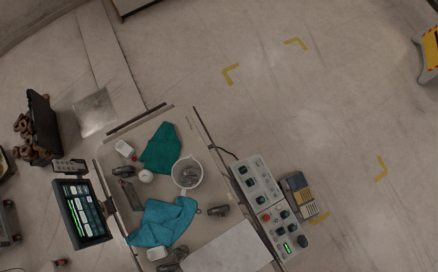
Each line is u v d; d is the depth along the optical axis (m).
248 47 2.213
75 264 1.731
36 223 1.824
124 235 1.071
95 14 2.411
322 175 1.881
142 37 2.286
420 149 1.903
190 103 2.077
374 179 1.852
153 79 2.152
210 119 2.033
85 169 1.072
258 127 2.003
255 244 1.023
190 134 1.167
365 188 1.837
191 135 1.166
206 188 1.097
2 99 2.176
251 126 2.007
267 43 2.222
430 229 1.705
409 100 2.034
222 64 2.170
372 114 2.006
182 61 2.192
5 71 2.276
